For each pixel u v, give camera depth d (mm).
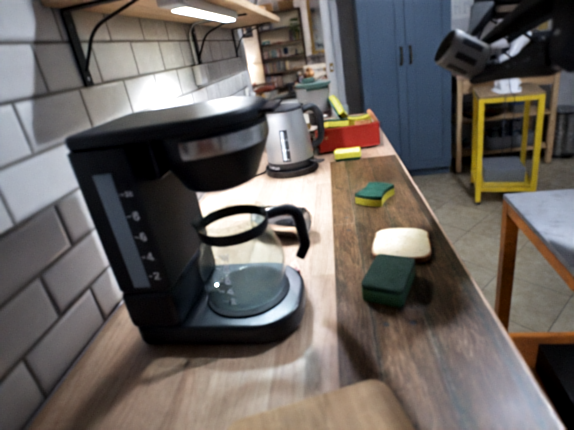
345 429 373
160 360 529
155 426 430
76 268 576
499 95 2369
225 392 461
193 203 605
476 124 2844
